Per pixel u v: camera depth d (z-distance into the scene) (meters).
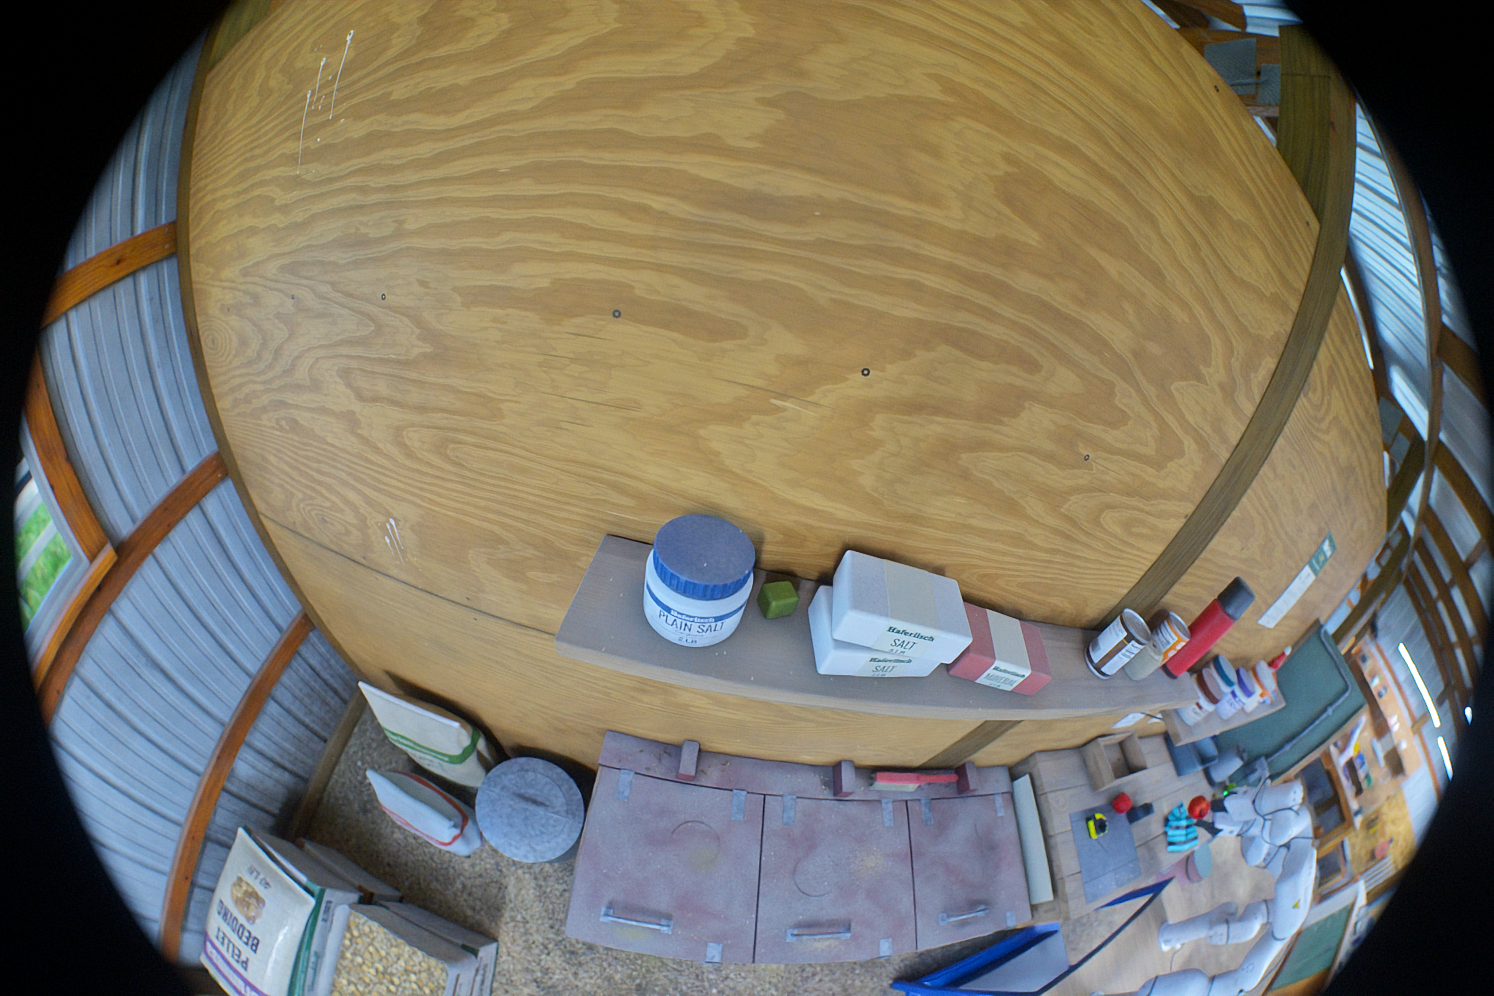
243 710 0.552
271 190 0.181
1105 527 0.485
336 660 1.128
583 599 0.450
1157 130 0.158
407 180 0.248
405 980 0.339
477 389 0.419
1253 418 0.326
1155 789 0.921
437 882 0.870
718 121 0.249
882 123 0.239
